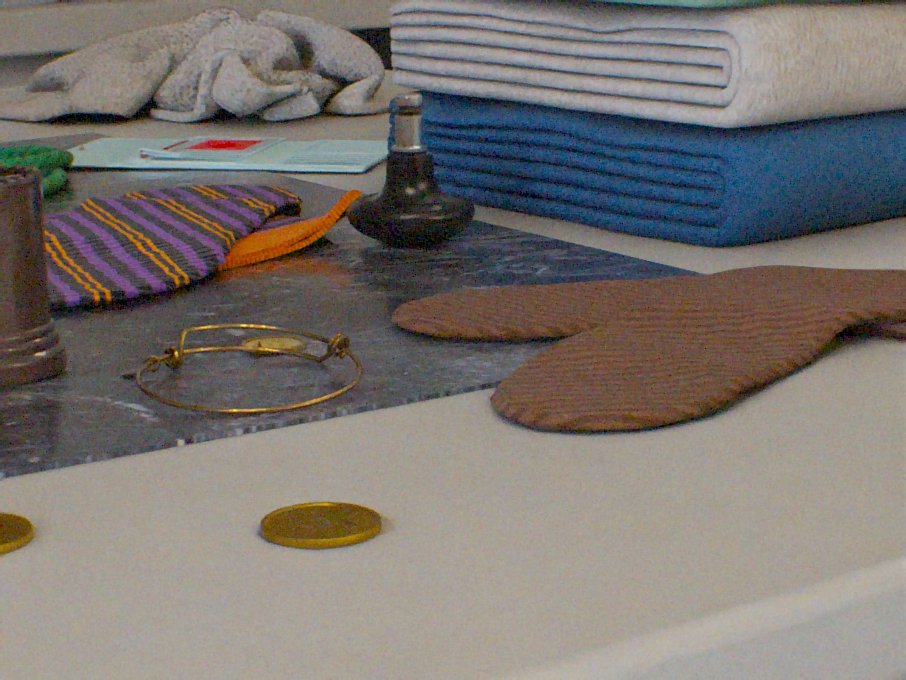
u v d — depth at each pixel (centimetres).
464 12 89.1
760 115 77.9
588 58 83.4
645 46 80.7
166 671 37.7
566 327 63.2
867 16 80.9
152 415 55.3
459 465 50.7
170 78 123.7
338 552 44.3
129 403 56.6
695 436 52.9
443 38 90.5
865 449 51.4
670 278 70.1
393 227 78.2
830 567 42.7
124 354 62.4
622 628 39.5
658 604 40.8
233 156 103.8
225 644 39.0
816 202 80.3
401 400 56.6
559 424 53.3
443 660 38.1
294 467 50.8
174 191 91.9
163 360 59.9
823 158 80.1
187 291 71.8
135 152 107.4
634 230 81.9
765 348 60.4
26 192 58.6
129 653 38.6
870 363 60.3
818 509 46.6
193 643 39.1
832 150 80.5
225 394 57.4
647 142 80.7
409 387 57.9
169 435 53.2
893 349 62.0
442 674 37.4
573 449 52.0
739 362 58.5
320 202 90.7
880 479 48.8
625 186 81.9
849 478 48.9
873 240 80.4
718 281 67.2
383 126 119.0
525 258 76.8
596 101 82.9
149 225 80.6
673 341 61.1
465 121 89.1
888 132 83.1
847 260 76.3
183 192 91.6
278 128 119.1
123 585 42.3
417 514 46.9
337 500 48.1
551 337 62.9
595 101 83.0
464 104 91.4
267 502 48.0
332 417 55.4
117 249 76.8
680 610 40.4
